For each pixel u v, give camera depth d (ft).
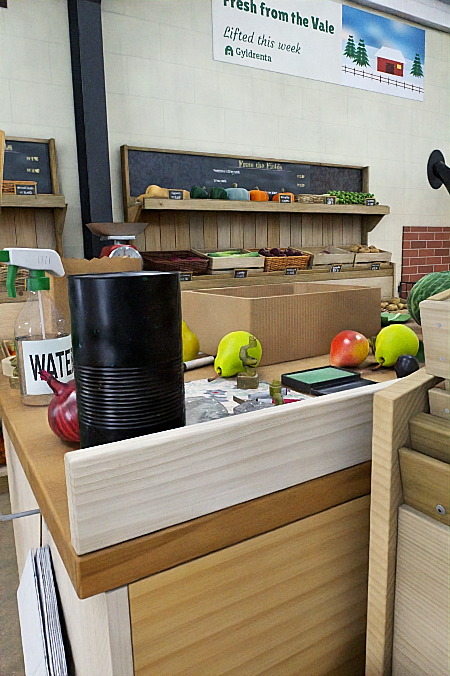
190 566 1.327
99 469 1.162
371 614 1.511
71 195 9.363
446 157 14.706
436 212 14.786
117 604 1.228
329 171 12.401
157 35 9.803
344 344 2.866
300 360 3.169
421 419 1.373
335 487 1.574
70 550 1.204
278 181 11.651
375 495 1.445
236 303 3.047
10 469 3.104
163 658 1.320
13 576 5.442
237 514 1.385
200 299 3.425
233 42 10.652
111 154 9.647
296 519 1.507
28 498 2.415
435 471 1.287
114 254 8.095
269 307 3.010
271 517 1.452
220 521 1.358
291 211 10.795
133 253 8.258
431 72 13.925
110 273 1.582
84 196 9.444
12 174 8.735
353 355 2.847
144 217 10.099
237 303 3.038
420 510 1.383
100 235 8.257
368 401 1.606
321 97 12.063
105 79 9.403
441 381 1.454
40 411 2.270
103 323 1.302
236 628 1.439
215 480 1.336
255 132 11.239
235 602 1.424
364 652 1.764
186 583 1.327
